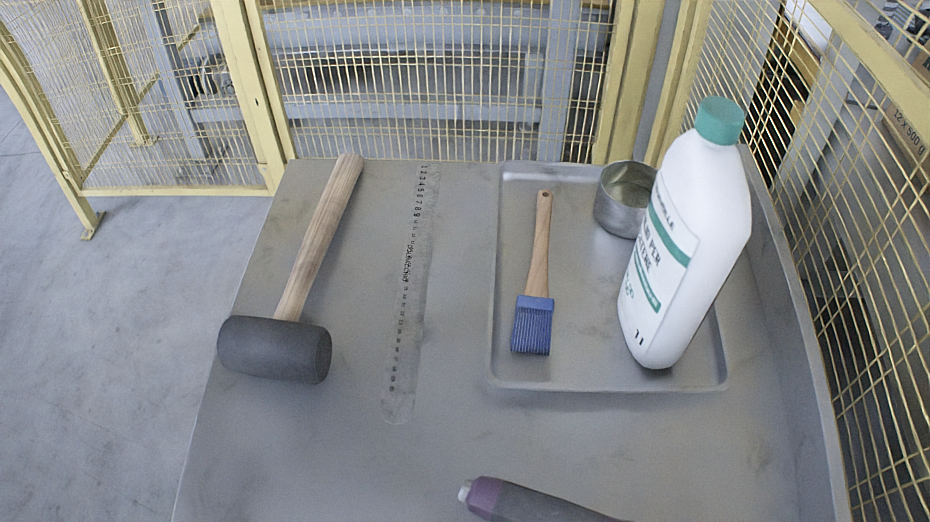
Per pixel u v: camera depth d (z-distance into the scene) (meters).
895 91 0.379
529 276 0.540
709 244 0.344
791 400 0.439
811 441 0.389
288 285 0.515
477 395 0.475
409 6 1.724
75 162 1.573
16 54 1.271
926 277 0.661
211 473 0.423
